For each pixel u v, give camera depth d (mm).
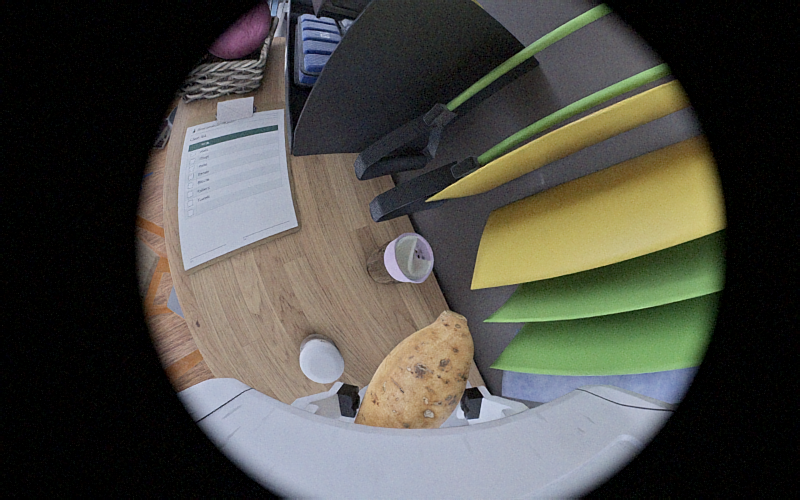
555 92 131
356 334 258
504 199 243
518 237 137
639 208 59
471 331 393
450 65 117
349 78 95
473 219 293
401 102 156
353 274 282
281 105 219
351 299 269
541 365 100
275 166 214
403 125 186
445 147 276
